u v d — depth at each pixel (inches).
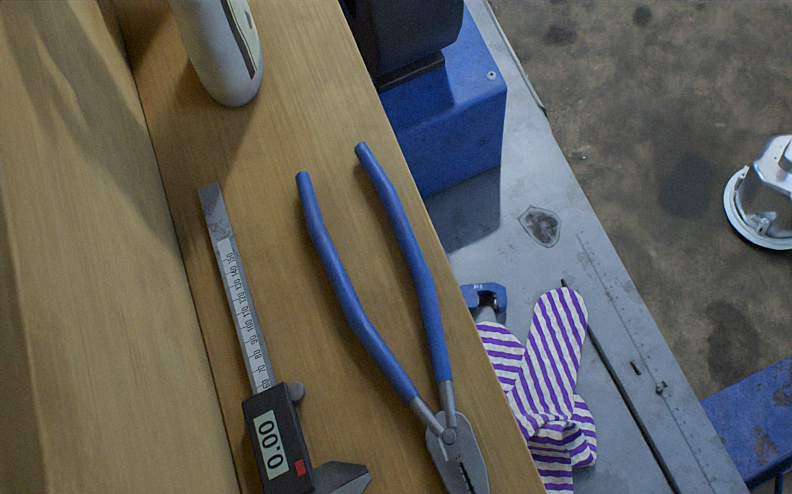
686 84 88.15
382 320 19.05
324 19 23.31
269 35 23.18
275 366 18.74
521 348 45.41
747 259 78.67
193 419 15.47
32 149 11.54
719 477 42.01
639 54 90.38
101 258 13.02
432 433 17.40
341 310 19.24
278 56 22.82
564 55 91.12
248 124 21.85
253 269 19.90
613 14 93.13
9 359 8.99
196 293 19.71
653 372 44.62
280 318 19.26
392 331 18.91
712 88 87.67
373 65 40.47
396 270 19.61
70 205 12.37
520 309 46.76
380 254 19.84
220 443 17.19
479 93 44.10
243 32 20.57
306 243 20.12
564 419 42.24
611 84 88.90
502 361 45.15
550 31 92.76
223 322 19.32
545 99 88.68
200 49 20.14
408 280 19.47
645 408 43.78
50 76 13.95
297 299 19.45
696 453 42.60
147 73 22.84
